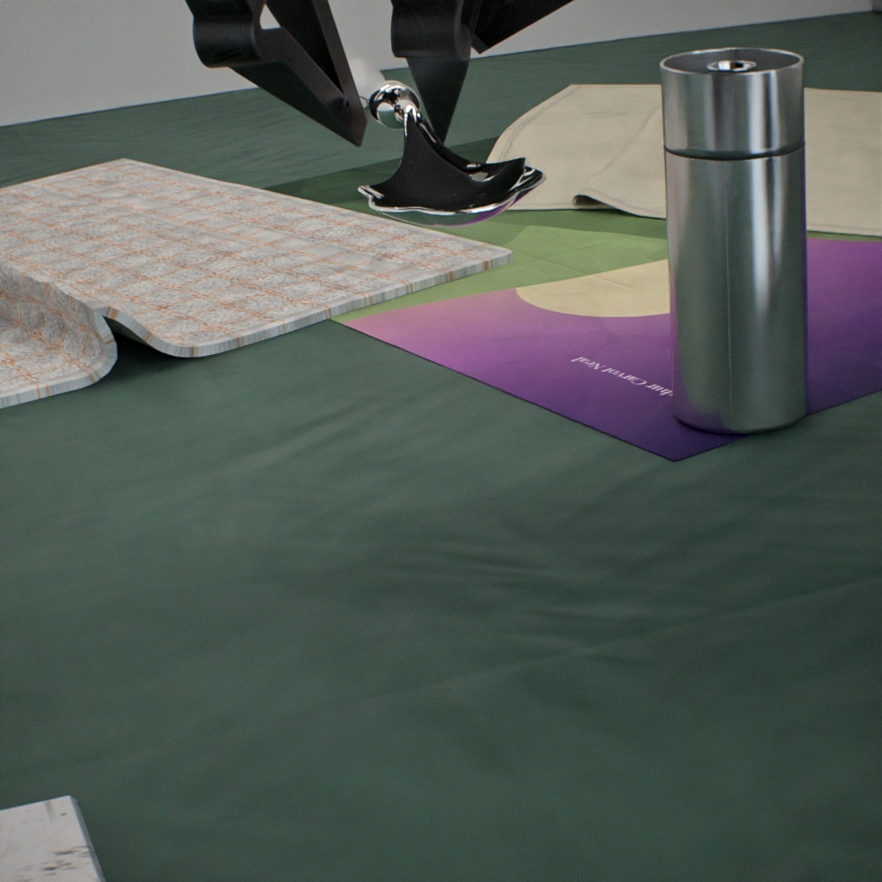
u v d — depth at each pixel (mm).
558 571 549
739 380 625
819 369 688
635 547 560
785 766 441
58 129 1212
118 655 519
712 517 576
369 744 465
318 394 703
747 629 507
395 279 817
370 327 771
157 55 1257
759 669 486
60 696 499
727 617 514
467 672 496
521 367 713
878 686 472
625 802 432
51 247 916
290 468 637
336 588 549
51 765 465
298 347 756
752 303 615
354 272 832
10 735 481
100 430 685
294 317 779
